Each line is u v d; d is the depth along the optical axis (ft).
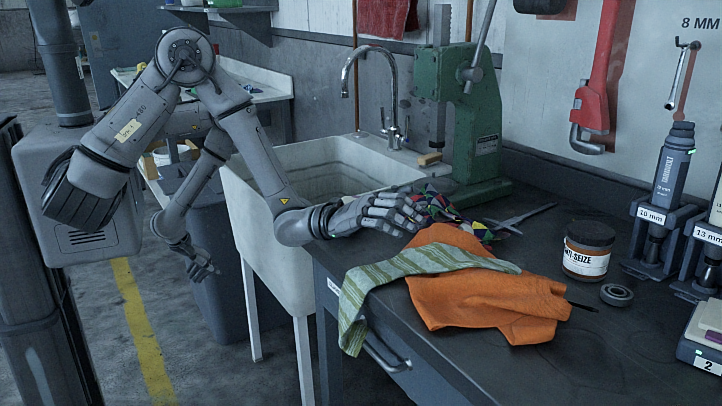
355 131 6.365
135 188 3.343
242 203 4.914
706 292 2.585
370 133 6.270
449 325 2.356
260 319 6.910
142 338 6.958
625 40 3.147
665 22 2.922
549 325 2.255
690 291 2.608
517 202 3.787
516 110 4.030
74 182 2.489
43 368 3.298
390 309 2.558
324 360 3.960
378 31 5.127
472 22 4.373
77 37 34.468
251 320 6.179
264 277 4.982
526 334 2.241
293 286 4.359
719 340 2.040
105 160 2.539
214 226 6.005
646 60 3.064
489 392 2.013
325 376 4.024
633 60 3.132
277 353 6.605
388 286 2.751
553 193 3.936
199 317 7.382
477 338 2.325
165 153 10.023
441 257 2.827
